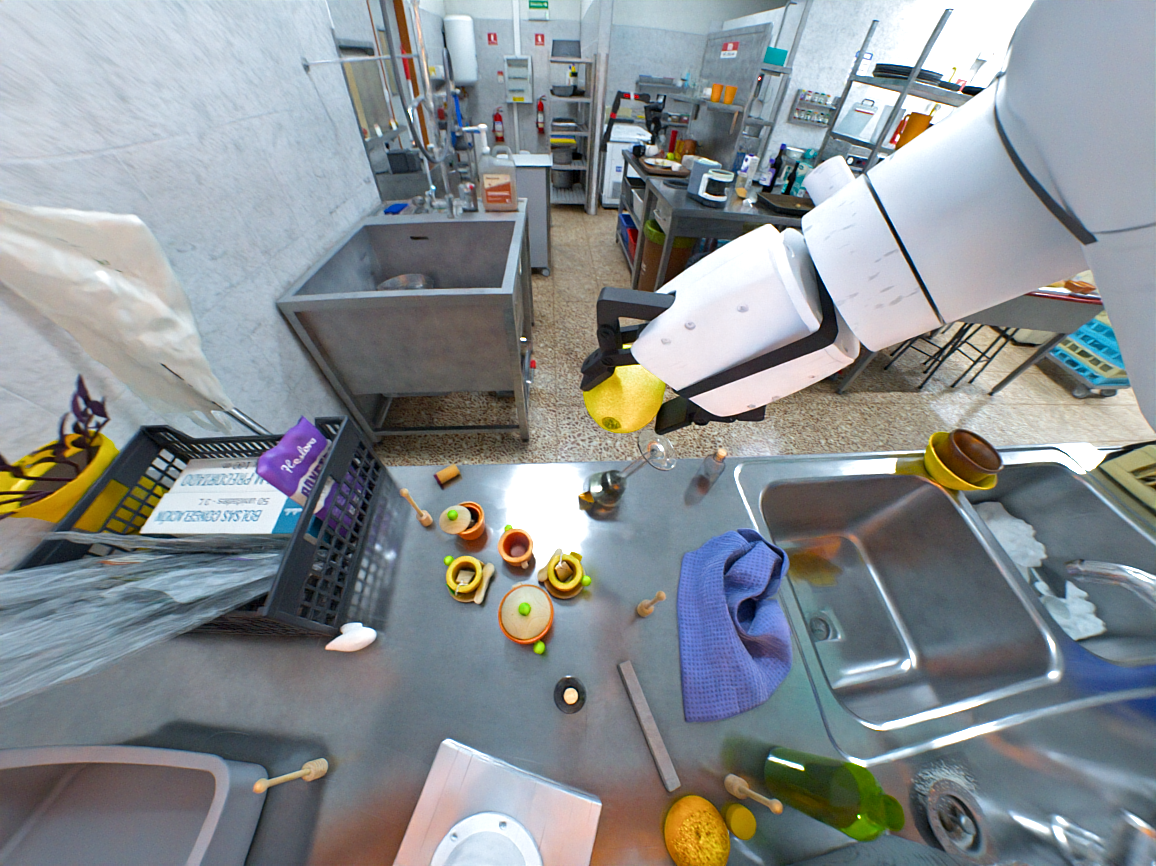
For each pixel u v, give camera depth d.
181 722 0.351
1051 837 0.315
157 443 0.495
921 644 0.681
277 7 0.879
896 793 0.343
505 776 0.347
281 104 0.960
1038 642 0.470
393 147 2.549
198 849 0.233
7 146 0.426
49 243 0.422
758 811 0.339
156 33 0.591
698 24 4.387
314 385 1.244
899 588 0.750
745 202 1.852
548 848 0.307
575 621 0.475
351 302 1.056
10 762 0.258
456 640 0.450
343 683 0.405
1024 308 1.583
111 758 0.263
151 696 0.363
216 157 0.762
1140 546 0.597
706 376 0.202
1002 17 2.565
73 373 0.503
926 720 0.394
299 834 0.303
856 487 0.691
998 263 0.090
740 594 0.471
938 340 2.688
